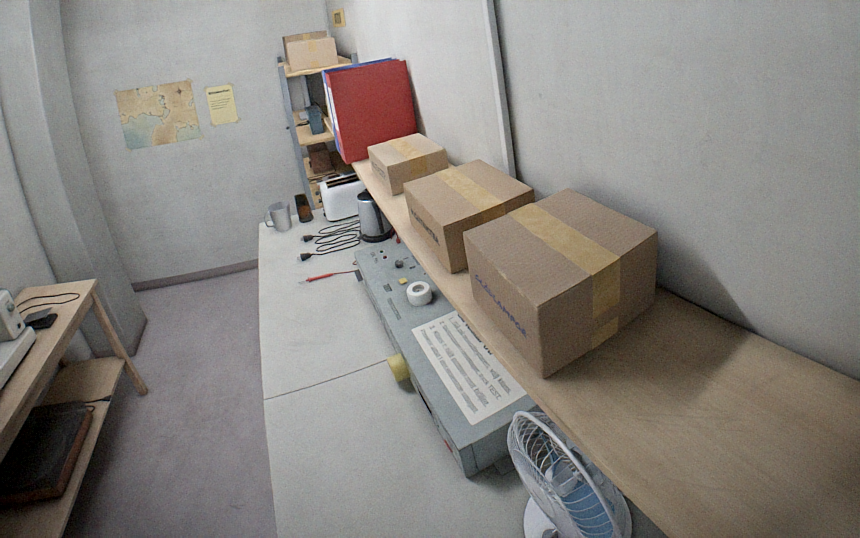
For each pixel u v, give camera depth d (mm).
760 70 338
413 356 768
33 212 1317
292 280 1289
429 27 1134
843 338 225
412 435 619
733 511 141
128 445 892
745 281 344
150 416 1080
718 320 361
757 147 342
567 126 643
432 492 469
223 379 1419
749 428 207
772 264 315
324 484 481
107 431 926
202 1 2544
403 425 649
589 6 564
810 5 283
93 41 2136
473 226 622
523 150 776
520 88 759
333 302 1156
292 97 2825
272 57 2773
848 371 210
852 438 150
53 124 1486
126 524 566
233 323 1894
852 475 123
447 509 429
